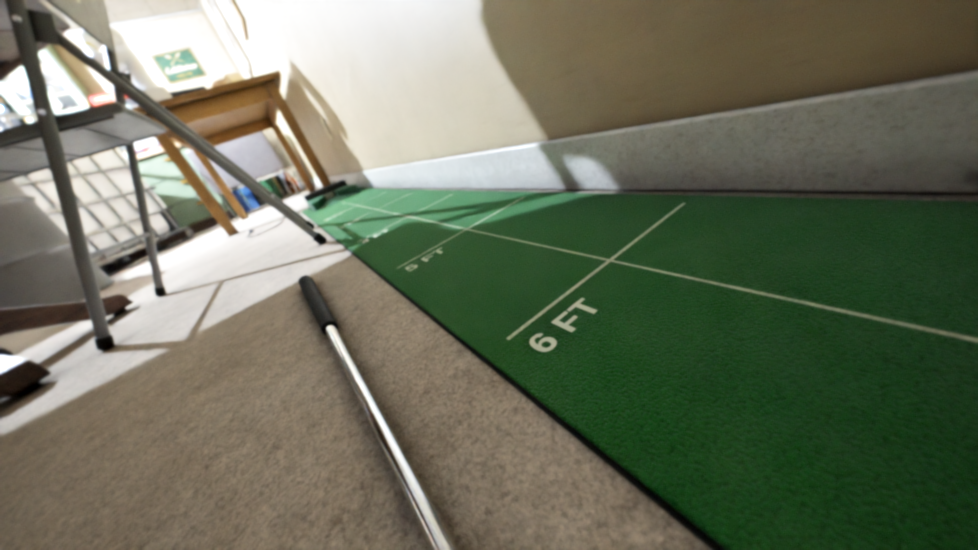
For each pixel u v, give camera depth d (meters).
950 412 0.143
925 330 0.175
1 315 0.816
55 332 1.149
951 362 0.159
